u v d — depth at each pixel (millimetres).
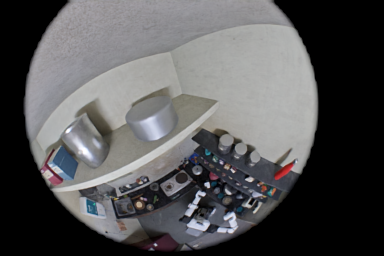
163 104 532
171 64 948
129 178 983
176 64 928
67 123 415
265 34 121
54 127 272
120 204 745
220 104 690
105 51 262
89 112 581
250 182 362
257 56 251
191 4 119
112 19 102
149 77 854
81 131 298
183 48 708
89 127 375
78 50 118
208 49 517
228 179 707
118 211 508
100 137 455
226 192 636
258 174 273
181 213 841
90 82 533
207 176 1161
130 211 639
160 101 597
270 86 252
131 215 493
